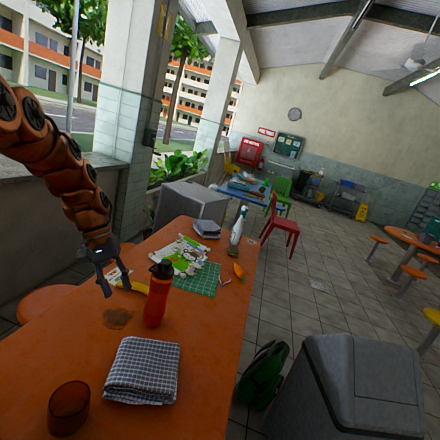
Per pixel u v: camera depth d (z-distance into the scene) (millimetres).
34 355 661
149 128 2437
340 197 7535
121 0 1961
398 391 909
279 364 1326
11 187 1405
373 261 4499
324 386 967
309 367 1087
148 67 2110
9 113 314
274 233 4403
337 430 863
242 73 6756
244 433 1316
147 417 602
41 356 664
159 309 824
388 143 7404
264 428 1340
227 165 5739
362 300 3029
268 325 2145
